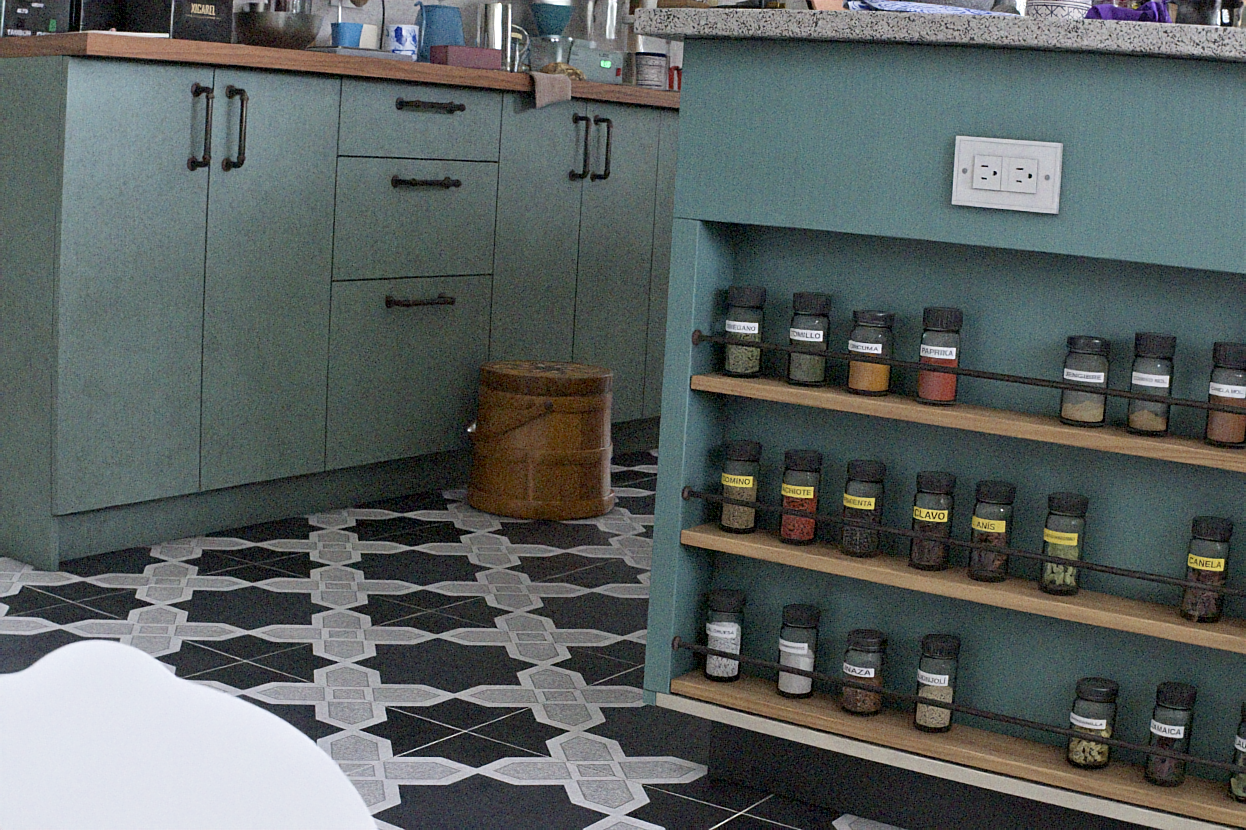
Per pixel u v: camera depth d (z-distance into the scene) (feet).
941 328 5.869
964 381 6.042
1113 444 5.469
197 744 2.280
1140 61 5.265
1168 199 5.267
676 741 7.097
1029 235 5.555
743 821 6.238
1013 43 5.377
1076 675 5.902
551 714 7.351
